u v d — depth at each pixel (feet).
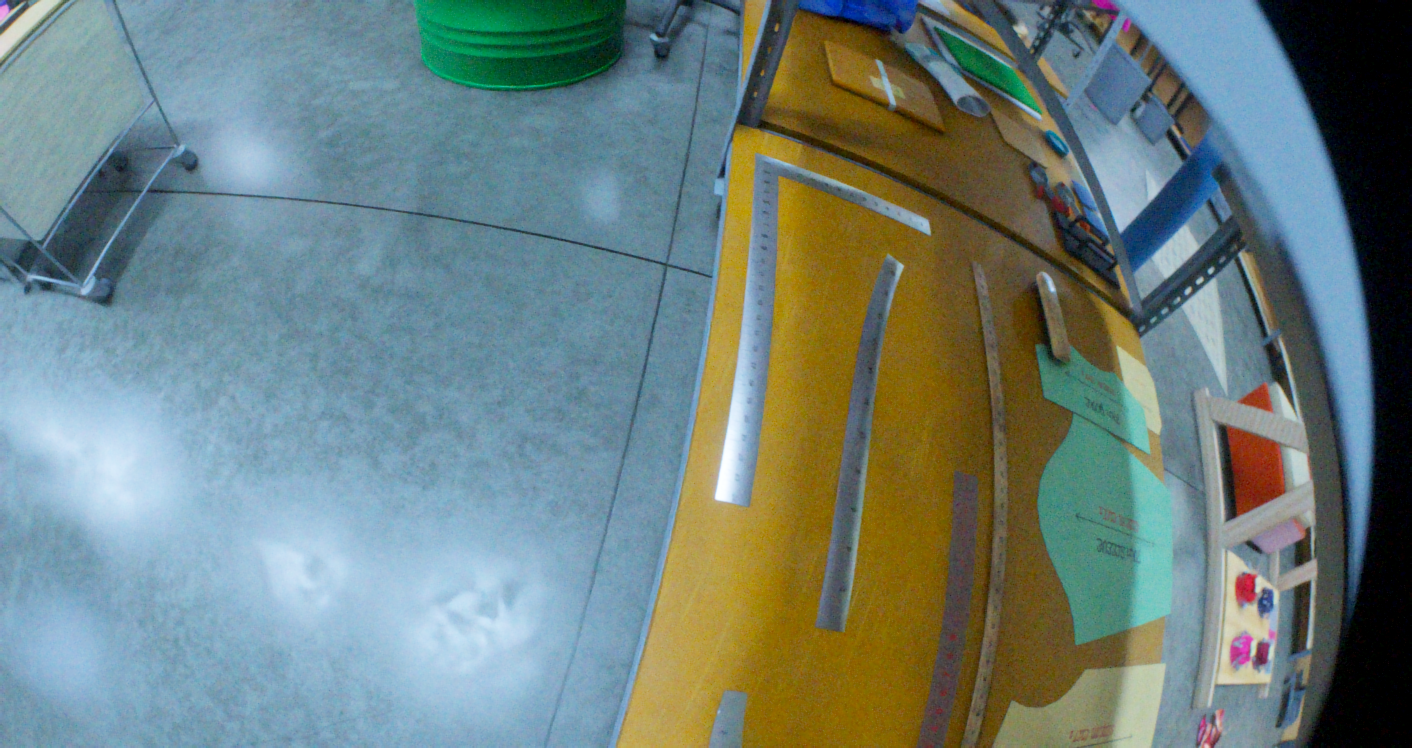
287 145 3.902
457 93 4.069
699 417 2.170
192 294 3.375
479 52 3.724
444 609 2.684
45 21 1.578
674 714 1.773
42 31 1.618
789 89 3.007
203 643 2.556
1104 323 2.456
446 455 2.969
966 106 3.209
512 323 3.251
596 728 2.473
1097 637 1.718
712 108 4.034
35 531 2.717
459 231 3.502
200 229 3.600
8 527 2.708
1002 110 3.313
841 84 3.027
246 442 2.985
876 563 1.951
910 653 1.809
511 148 3.794
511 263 3.405
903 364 2.271
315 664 2.557
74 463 2.912
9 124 1.770
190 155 3.754
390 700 2.507
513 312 3.278
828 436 2.143
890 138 2.894
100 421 3.027
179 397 3.089
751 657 1.840
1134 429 2.147
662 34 4.009
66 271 2.840
